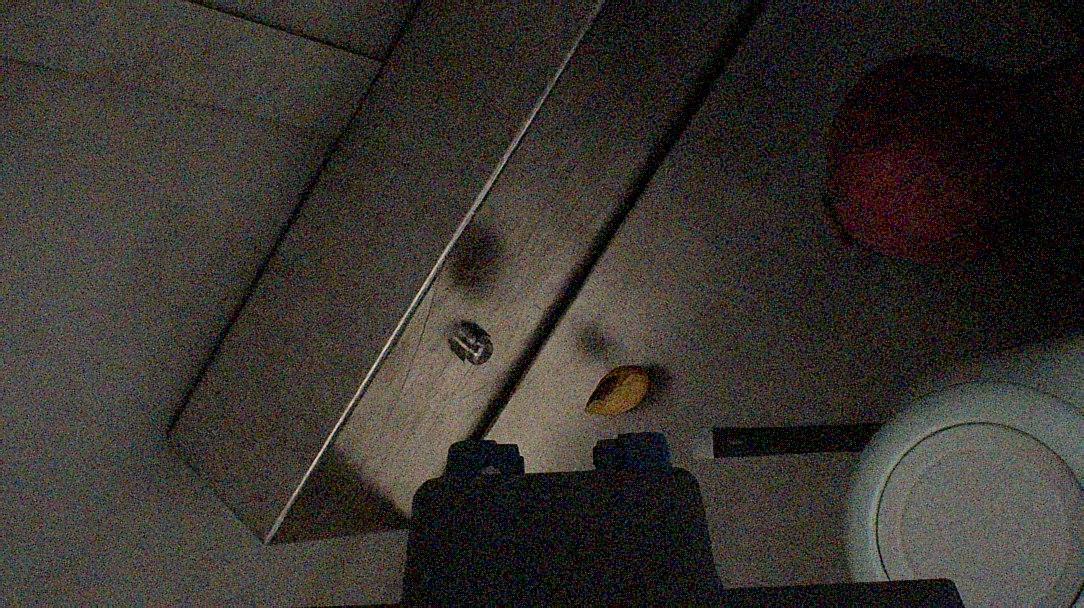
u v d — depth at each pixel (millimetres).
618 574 156
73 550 637
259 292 609
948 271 577
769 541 607
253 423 607
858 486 342
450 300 588
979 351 570
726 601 188
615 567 157
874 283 590
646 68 588
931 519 337
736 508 614
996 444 331
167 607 719
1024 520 327
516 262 607
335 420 588
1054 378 369
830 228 600
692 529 163
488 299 609
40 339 544
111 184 523
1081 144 555
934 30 583
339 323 589
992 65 572
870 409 589
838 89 601
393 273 577
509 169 561
